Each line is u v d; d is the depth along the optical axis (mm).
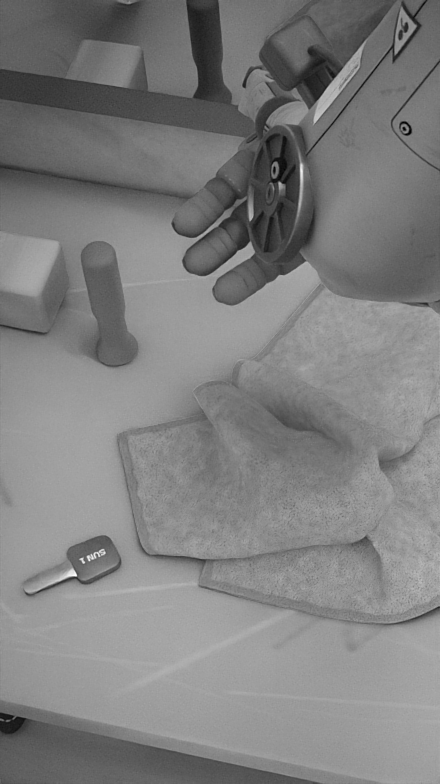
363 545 987
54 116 1088
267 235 594
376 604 975
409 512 995
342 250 577
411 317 1059
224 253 837
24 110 1089
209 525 991
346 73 558
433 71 515
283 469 972
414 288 588
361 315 1067
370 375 1035
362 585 981
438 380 1034
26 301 1040
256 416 1006
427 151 535
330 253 580
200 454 1023
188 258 835
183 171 1106
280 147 586
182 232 828
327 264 586
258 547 974
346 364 1051
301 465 975
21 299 1040
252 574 986
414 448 1026
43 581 981
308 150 573
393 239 566
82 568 983
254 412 1008
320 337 1064
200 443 1027
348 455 979
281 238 584
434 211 554
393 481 1012
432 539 987
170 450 1024
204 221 828
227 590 981
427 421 1035
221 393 1013
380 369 1036
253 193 608
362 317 1067
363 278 584
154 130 1080
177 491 1011
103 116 1079
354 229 569
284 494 966
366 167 551
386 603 971
